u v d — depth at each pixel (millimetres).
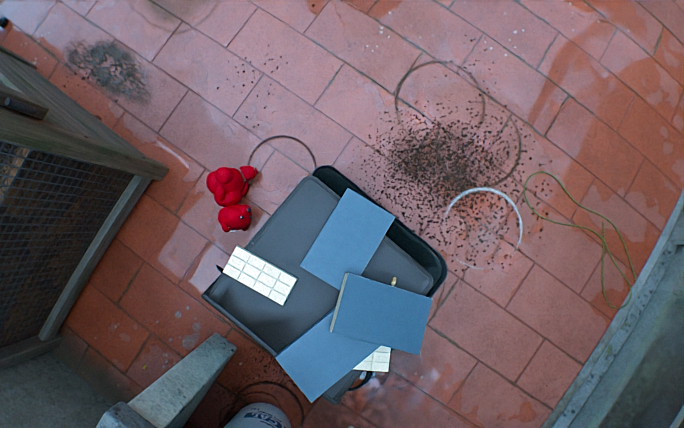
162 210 891
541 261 884
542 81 900
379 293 651
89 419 780
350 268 668
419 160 892
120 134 899
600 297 880
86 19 912
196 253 887
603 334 877
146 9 911
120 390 873
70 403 780
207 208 891
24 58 878
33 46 910
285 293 676
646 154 893
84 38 909
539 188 890
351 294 637
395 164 892
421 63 902
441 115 897
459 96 899
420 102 898
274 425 770
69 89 904
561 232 886
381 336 640
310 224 690
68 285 810
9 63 719
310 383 646
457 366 875
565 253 884
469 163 893
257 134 897
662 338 874
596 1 909
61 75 906
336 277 665
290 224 688
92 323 881
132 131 899
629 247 884
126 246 889
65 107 743
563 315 878
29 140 466
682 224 851
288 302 683
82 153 585
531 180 891
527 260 884
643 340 819
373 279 692
